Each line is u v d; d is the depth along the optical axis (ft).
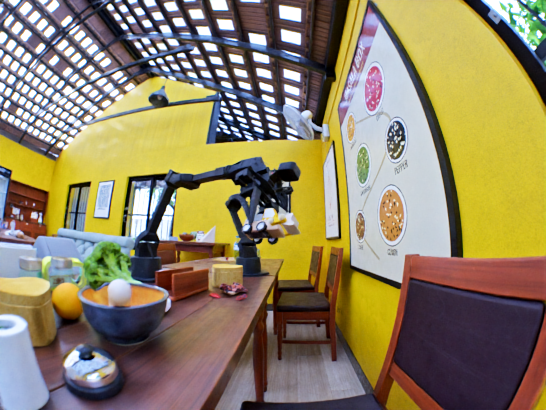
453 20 0.761
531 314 0.276
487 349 0.441
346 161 4.586
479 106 0.877
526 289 0.358
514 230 0.669
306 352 4.211
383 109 2.410
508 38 0.400
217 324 1.035
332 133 6.330
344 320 4.559
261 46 5.483
